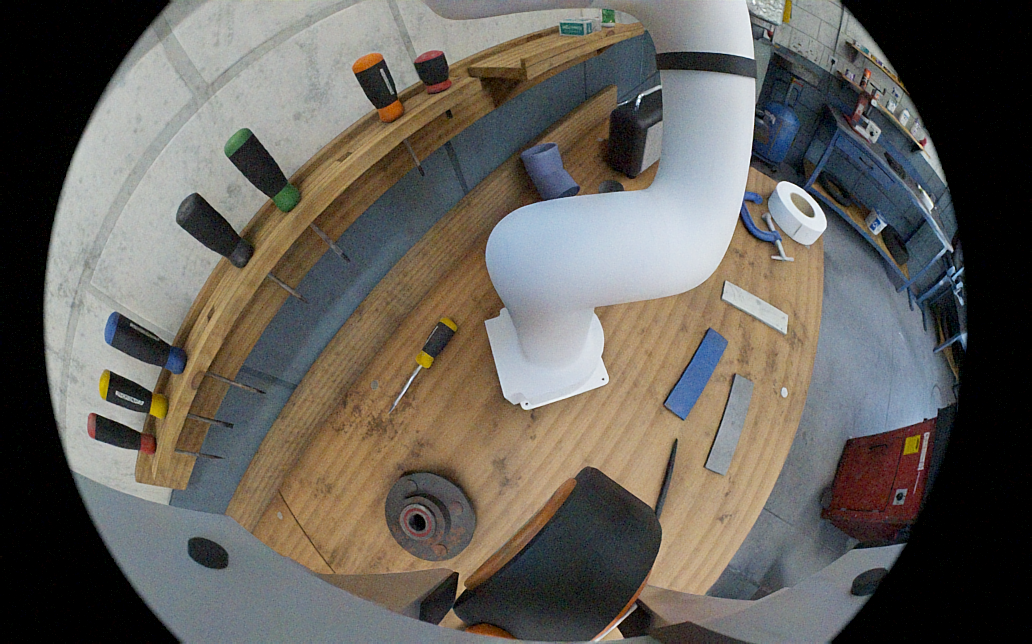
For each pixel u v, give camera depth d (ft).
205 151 0.446
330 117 0.748
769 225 1.369
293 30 0.416
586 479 0.240
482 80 1.066
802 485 2.462
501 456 1.212
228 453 0.949
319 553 1.076
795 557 1.870
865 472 1.490
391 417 1.378
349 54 0.628
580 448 1.165
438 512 0.997
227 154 0.425
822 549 1.646
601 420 1.199
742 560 2.288
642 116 1.331
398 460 1.275
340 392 1.437
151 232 0.390
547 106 1.622
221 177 0.543
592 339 1.113
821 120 3.141
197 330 0.590
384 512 1.163
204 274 0.635
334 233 0.987
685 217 0.472
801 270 1.242
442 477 1.123
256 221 0.691
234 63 0.345
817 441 2.667
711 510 0.895
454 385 1.395
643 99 1.430
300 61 0.518
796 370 1.034
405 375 1.465
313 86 0.619
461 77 0.888
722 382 1.136
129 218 0.292
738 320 1.237
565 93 1.667
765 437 0.959
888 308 2.801
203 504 0.806
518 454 1.203
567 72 1.533
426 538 0.932
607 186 1.753
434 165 1.277
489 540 1.046
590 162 1.915
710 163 0.380
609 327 1.374
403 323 1.604
